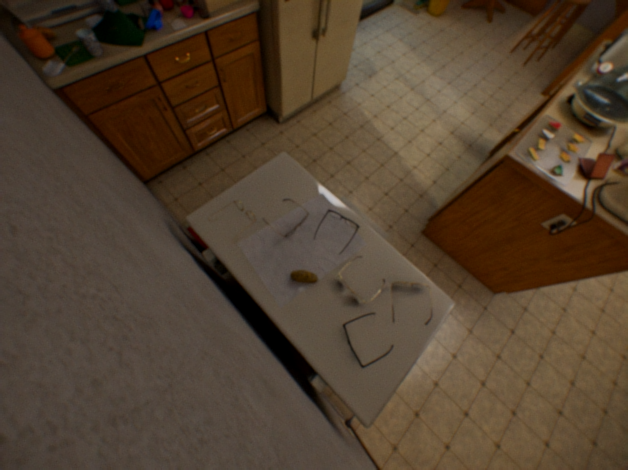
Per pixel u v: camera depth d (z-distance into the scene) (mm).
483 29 3364
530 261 1429
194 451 142
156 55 1319
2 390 83
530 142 1156
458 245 1765
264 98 2092
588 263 1207
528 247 1383
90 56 1167
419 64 2907
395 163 2248
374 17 3254
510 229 1393
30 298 123
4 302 109
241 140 2207
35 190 218
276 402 386
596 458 1447
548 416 1515
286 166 1069
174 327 257
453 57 3026
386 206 2048
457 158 2338
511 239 1428
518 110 2710
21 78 629
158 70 1376
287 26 1597
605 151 1193
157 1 1405
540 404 1539
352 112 2476
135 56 1246
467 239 1669
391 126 2441
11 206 168
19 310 112
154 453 117
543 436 1470
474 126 2543
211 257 892
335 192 2063
